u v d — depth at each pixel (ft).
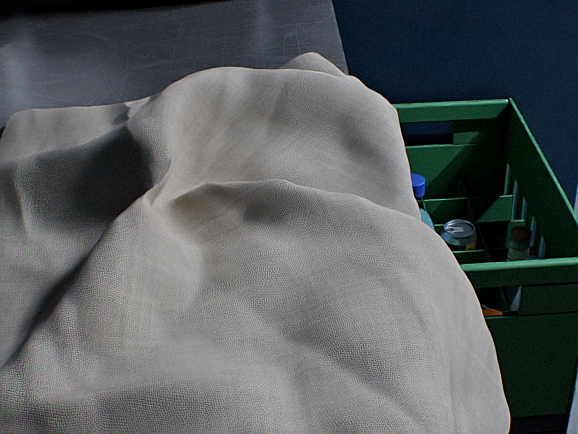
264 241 1.050
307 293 0.983
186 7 1.770
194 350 0.922
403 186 1.123
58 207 1.142
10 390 0.839
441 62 4.462
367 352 0.901
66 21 1.732
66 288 0.951
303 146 1.208
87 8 1.787
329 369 0.888
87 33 1.676
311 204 1.068
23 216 1.142
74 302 0.916
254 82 1.277
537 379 3.701
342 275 0.993
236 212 1.096
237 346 0.932
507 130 4.586
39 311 0.980
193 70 1.518
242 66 1.525
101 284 0.936
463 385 1.023
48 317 0.913
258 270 1.013
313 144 1.207
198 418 0.820
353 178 1.146
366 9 4.292
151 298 0.968
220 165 1.215
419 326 0.934
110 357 0.915
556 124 4.687
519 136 4.366
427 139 4.694
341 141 1.199
